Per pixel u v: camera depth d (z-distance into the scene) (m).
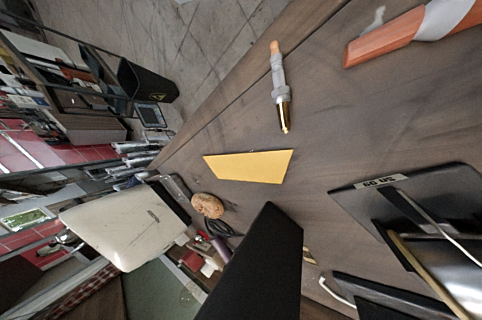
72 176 3.657
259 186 0.156
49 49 1.785
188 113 1.267
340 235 0.133
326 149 0.096
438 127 0.064
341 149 0.091
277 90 0.079
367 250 0.126
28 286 0.937
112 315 0.405
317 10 0.064
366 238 0.119
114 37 1.223
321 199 0.121
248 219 0.214
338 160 0.096
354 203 0.100
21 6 1.701
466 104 0.057
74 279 0.800
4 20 1.838
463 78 0.054
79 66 1.226
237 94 0.108
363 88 0.070
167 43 0.972
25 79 0.786
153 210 0.319
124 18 1.049
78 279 0.755
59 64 1.186
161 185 0.368
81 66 1.235
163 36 0.958
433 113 0.063
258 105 0.104
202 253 0.377
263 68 0.088
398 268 0.119
